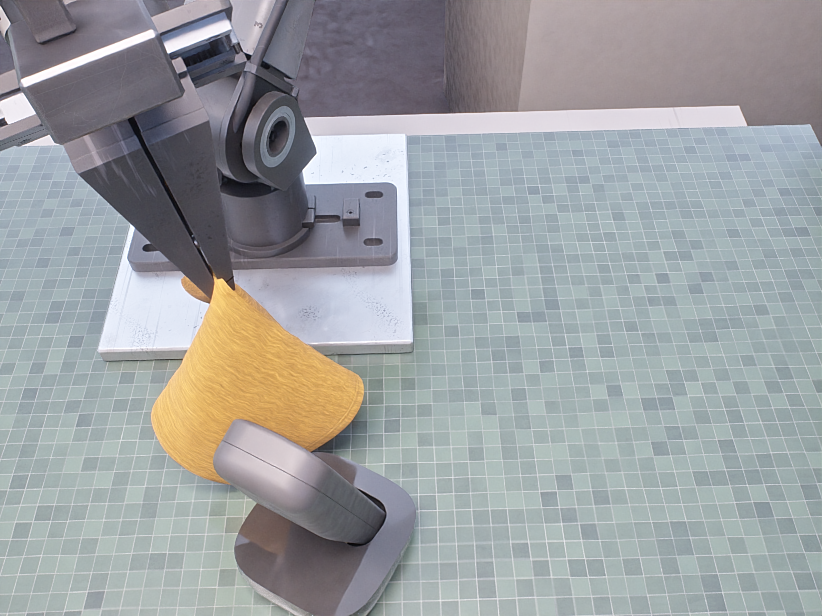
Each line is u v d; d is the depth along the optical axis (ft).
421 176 2.060
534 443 1.587
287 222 1.758
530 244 1.910
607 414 1.624
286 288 1.783
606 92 4.554
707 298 1.802
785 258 1.871
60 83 0.740
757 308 1.783
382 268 1.814
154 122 0.952
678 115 2.206
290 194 1.711
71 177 2.078
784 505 1.500
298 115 1.568
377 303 1.753
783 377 1.672
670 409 1.629
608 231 1.932
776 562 1.434
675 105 4.726
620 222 1.950
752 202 1.984
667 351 1.716
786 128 2.151
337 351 1.709
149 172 0.975
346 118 2.221
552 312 1.785
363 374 1.693
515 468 1.555
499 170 2.069
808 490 1.517
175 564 1.449
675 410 1.627
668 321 1.765
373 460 1.570
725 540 1.460
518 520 1.490
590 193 2.012
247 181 1.571
